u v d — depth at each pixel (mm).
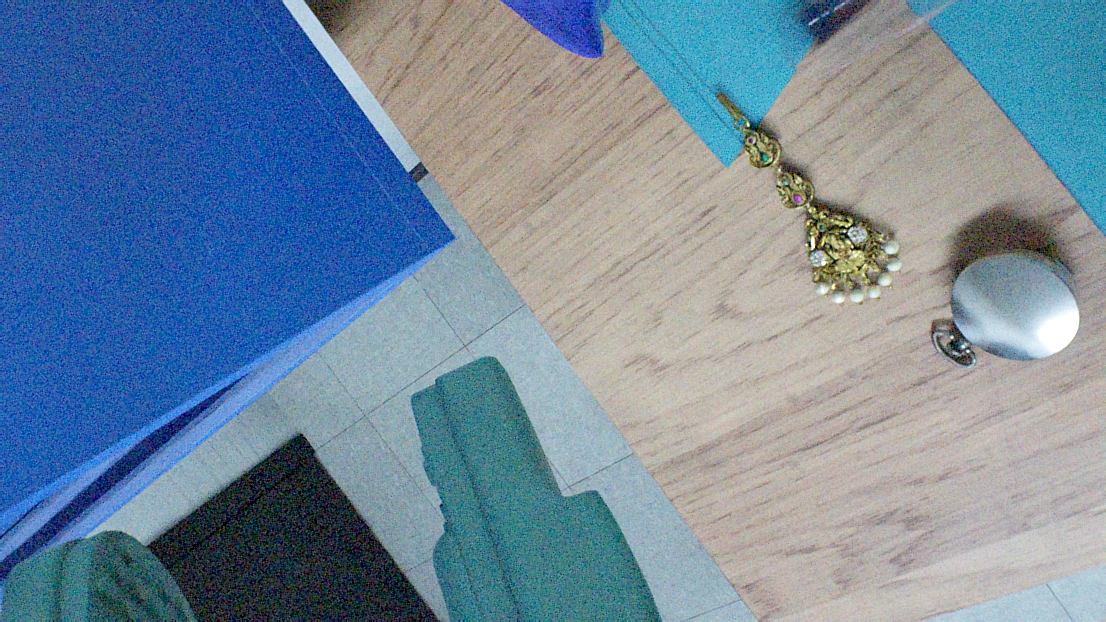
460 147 506
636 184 470
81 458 249
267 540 1909
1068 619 1473
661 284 484
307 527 1981
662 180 463
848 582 499
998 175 398
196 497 1861
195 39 341
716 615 1765
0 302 254
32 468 240
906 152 410
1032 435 430
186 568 1777
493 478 99
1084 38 364
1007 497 446
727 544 524
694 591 1767
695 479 517
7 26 293
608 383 519
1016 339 405
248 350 298
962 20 381
